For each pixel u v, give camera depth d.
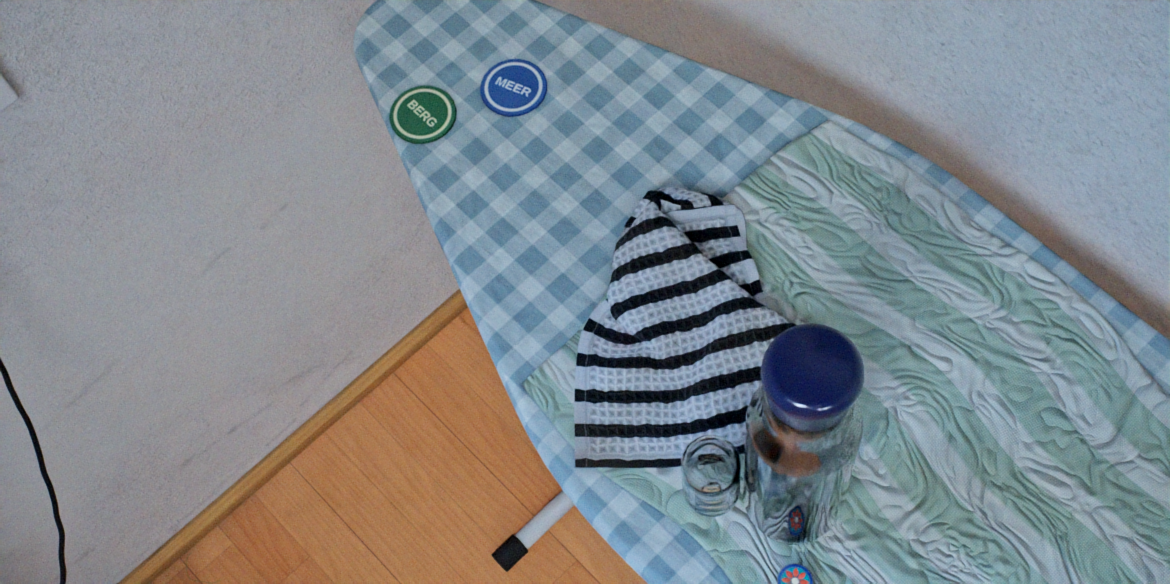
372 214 1.740
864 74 1.207
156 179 1.398
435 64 1.191
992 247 1.088
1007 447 1.022
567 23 1.200
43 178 1.284
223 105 1.396
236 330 1.692
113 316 1.498
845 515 1.008
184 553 1.957
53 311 1.421
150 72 1.292
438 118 1.166
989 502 1.006
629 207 1.123
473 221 1.126
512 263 1.108
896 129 1.229
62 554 1.523
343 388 2.003
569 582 1.909
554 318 1.087
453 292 2.054
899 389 1.045
